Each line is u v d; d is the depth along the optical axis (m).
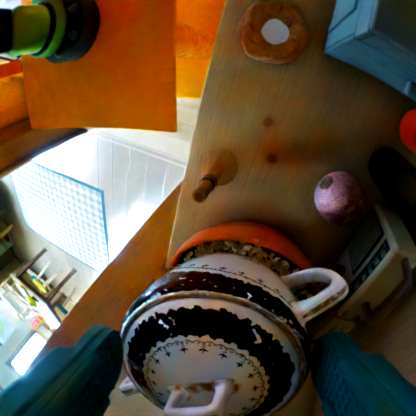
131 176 1.722
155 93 0.406
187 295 0.083
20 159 1.160
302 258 0.321
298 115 0.319
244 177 0.410
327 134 0.317
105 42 0.372
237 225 0.351
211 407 0.059
